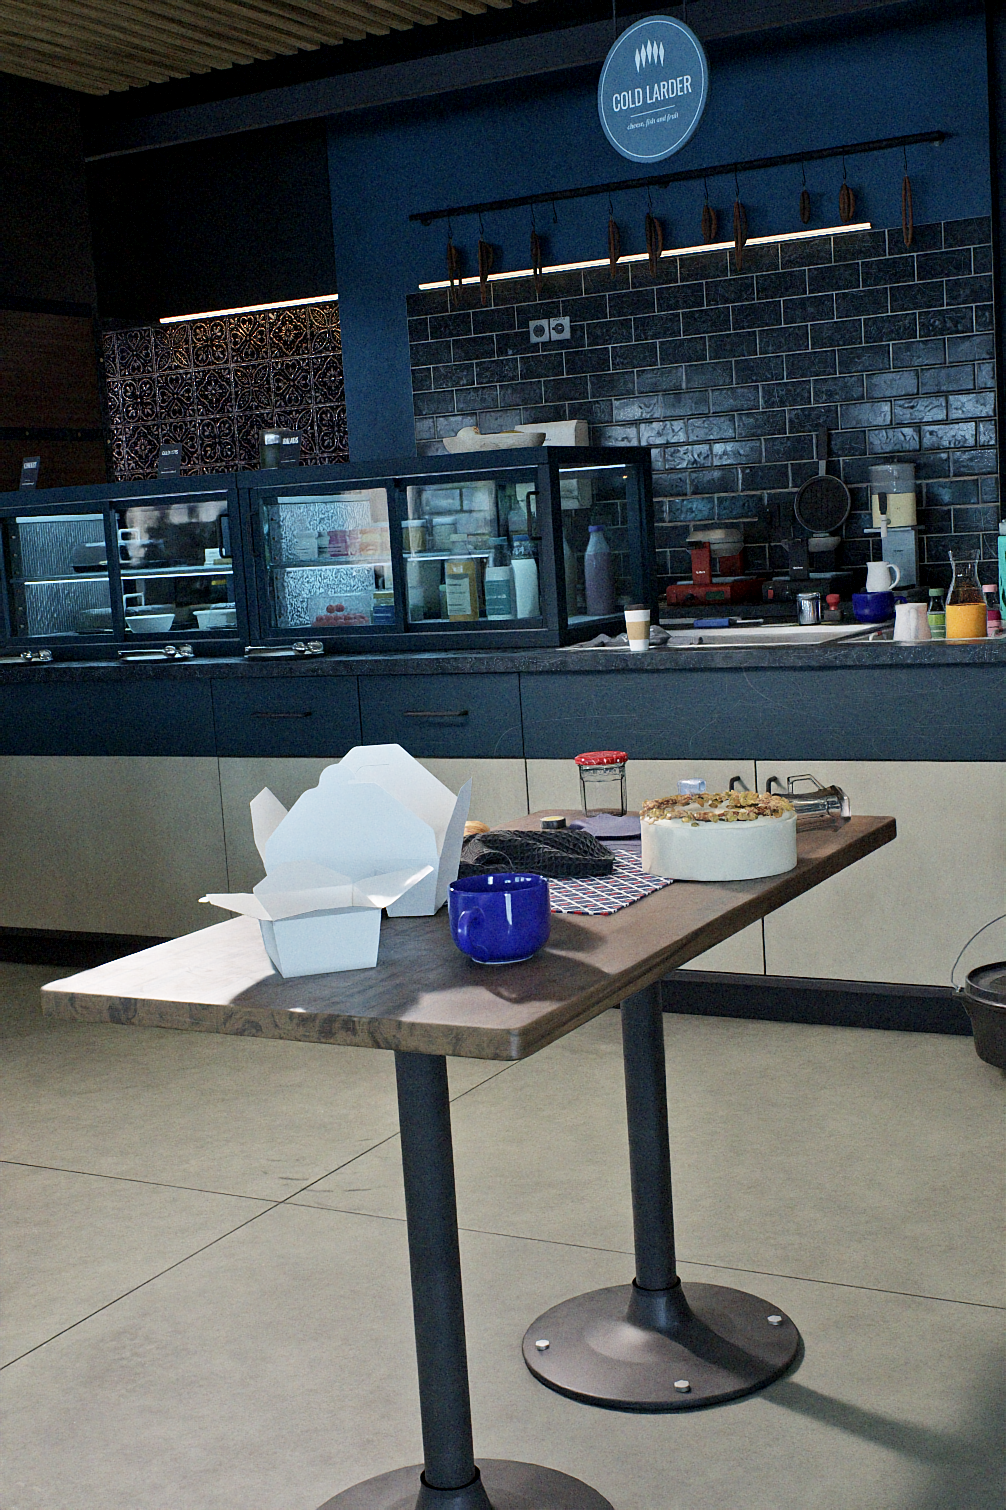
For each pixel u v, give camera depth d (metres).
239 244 7.953
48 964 5.535
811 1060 4.098
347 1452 2.476
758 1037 4.302
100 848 5.272
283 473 5.064
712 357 6.901
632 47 4.636
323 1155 3.672
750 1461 2.386
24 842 5.409
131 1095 4.157
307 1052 4.415
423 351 7.483
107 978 2.031
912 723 4.087
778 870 2.372
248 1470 2.444
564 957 1.994
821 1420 2.481
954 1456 2.366
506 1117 3.836
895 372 6.583
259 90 7.798
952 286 6.446
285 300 7.880
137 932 5.250
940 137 6.399
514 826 2.883
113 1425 2.594
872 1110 3.734
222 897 2.053
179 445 5.350
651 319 6.996
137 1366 2.777
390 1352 2.770
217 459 8.170
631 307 7.028
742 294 6.812
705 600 6.640
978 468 6.490
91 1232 3.335
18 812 5.404
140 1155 3.742
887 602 4.843
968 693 4.018
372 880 2.125
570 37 5.840
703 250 6.833
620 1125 3.740
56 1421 2.617
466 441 5.058
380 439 7.646
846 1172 3.397
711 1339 2.673
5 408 5.935
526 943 1.968
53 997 1.992
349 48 7.225
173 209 8.092
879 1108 3.744
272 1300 2.987
